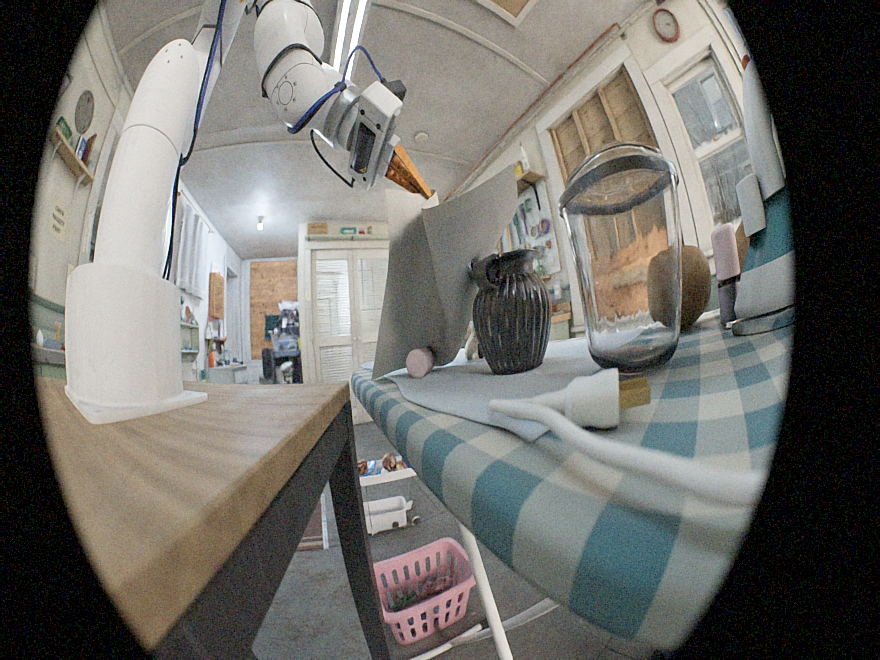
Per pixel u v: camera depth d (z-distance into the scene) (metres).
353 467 0.230
